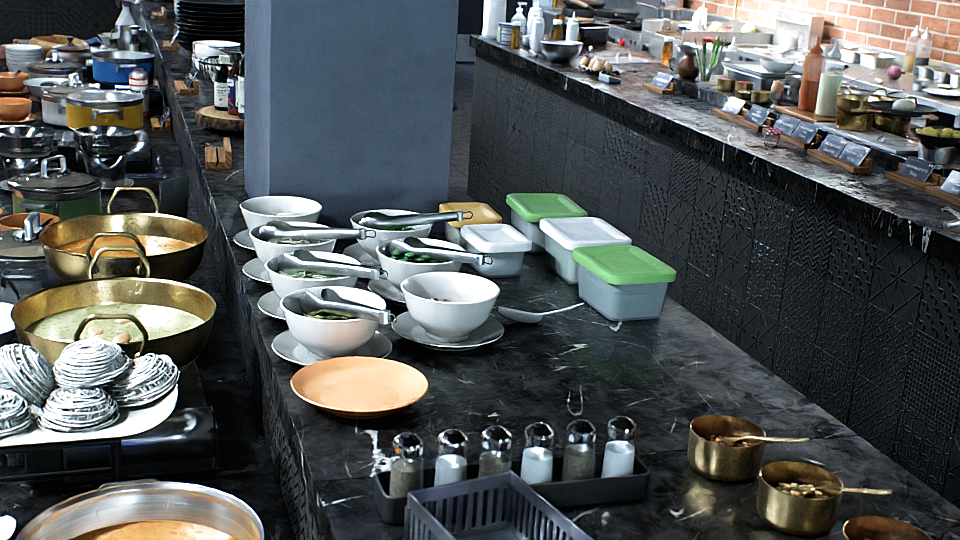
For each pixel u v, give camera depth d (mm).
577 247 2010
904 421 2995
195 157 2929
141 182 3497
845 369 3230
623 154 4570
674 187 4168
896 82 5894
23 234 2442
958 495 2812
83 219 2374
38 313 1929
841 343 3244
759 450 1385
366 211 2162
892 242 3019
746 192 3700
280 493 1749
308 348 1648
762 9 7889
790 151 3685
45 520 1250
